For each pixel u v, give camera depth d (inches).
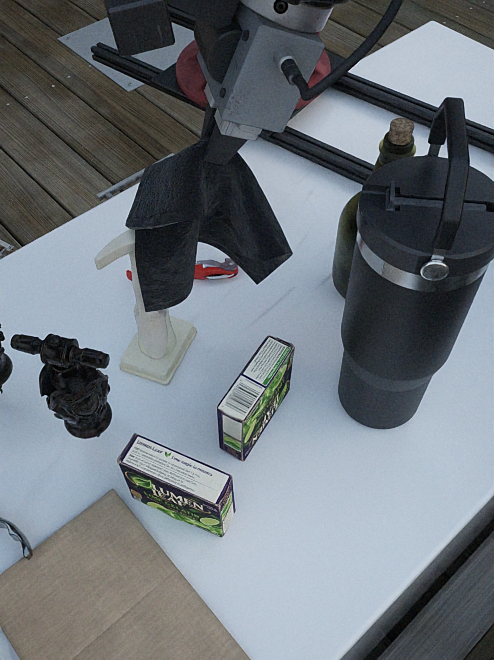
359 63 36.97
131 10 12.47
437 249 14.87
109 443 22.86
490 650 40.30
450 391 23.99
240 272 27.59
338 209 29.84
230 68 15.67
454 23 84.36
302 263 27.86
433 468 22.18
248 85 15.44
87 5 88.15
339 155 31.04
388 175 16.77
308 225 29.24
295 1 13.31
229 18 15.18
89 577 19.93
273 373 21.21
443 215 13.98
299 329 25.76
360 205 16.46
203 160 18.30
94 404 20.11
